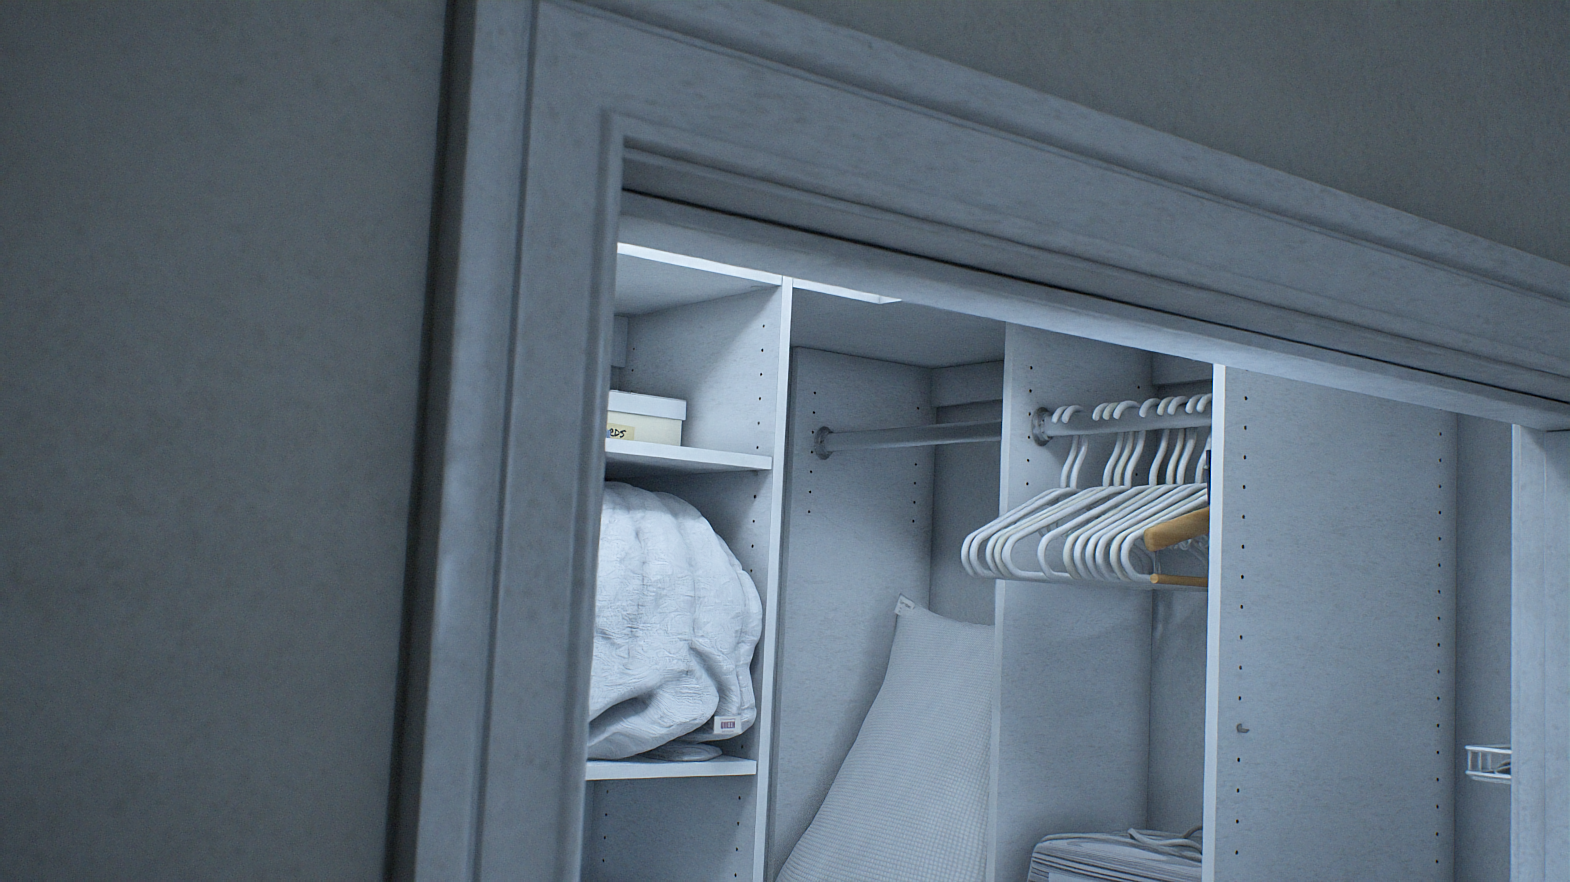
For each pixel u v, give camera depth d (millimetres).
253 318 530
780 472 2048
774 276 2060
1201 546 2086
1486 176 1018
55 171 494
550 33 591
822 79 672
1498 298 997
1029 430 2186
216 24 527
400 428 559
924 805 2239
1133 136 782
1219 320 898
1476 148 1012
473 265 561
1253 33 874
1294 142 892
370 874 545
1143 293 833
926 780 2265
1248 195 839
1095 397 2271
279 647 529
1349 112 927
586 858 2295
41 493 487
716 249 725
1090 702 2233
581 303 599
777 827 2484
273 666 528
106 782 494
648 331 2314
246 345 528
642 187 665
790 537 2528
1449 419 1965
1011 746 2135
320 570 539
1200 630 2253
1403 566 1888
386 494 555
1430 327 949
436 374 561
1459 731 1935
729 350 2146
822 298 2144
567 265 595
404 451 560
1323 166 908
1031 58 765
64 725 488
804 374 2562
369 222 556
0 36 486
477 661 556
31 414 486
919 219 715
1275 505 1741
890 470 2664
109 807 495
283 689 530
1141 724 2296
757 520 2057
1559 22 1086
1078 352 2254
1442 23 994
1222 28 858
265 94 536
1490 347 990
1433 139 981
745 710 1983
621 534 1934
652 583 1927
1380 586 1856
